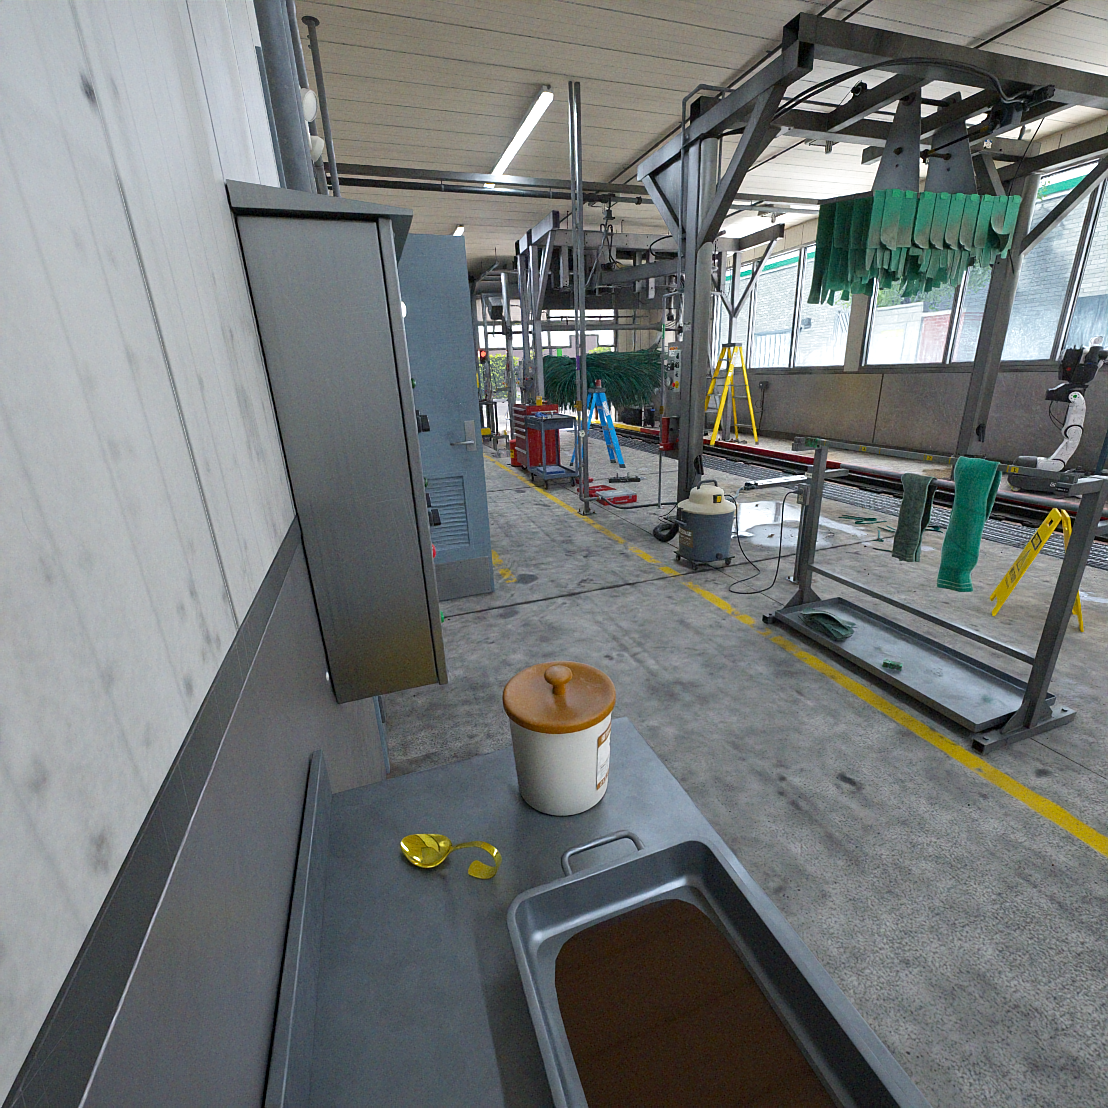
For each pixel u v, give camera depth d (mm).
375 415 818
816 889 1478
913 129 4177
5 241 216
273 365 754
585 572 3859
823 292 4720
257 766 441
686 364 4573
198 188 536
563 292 8776
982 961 1286
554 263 8709
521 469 8054
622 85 4353
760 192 7247
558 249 8677
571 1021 430
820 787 1830
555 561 4107
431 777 704
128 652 263
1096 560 3725
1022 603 3103
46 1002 176
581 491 5349
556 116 4836
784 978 437
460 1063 410
